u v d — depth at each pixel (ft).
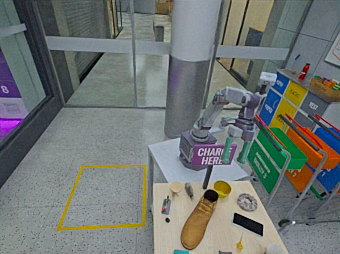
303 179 5.503
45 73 10.058
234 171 4.344
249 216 3.281
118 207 6.604
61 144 9.066
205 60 7.672
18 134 7.954
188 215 3.224
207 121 3.438
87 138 9.555
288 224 5.905
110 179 7.565
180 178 4.076
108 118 11.179
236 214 3.257
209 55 7.762
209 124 3.541
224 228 3.080
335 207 6.561
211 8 6.581
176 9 6.840
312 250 5.848
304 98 8.230
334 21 8.487
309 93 7.977
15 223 5.941
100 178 7.573
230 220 3.199
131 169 8.063
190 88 8.160
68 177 7.513
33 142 8.860
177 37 7.252
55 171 7.716
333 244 6.038
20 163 7.943
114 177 7.659
